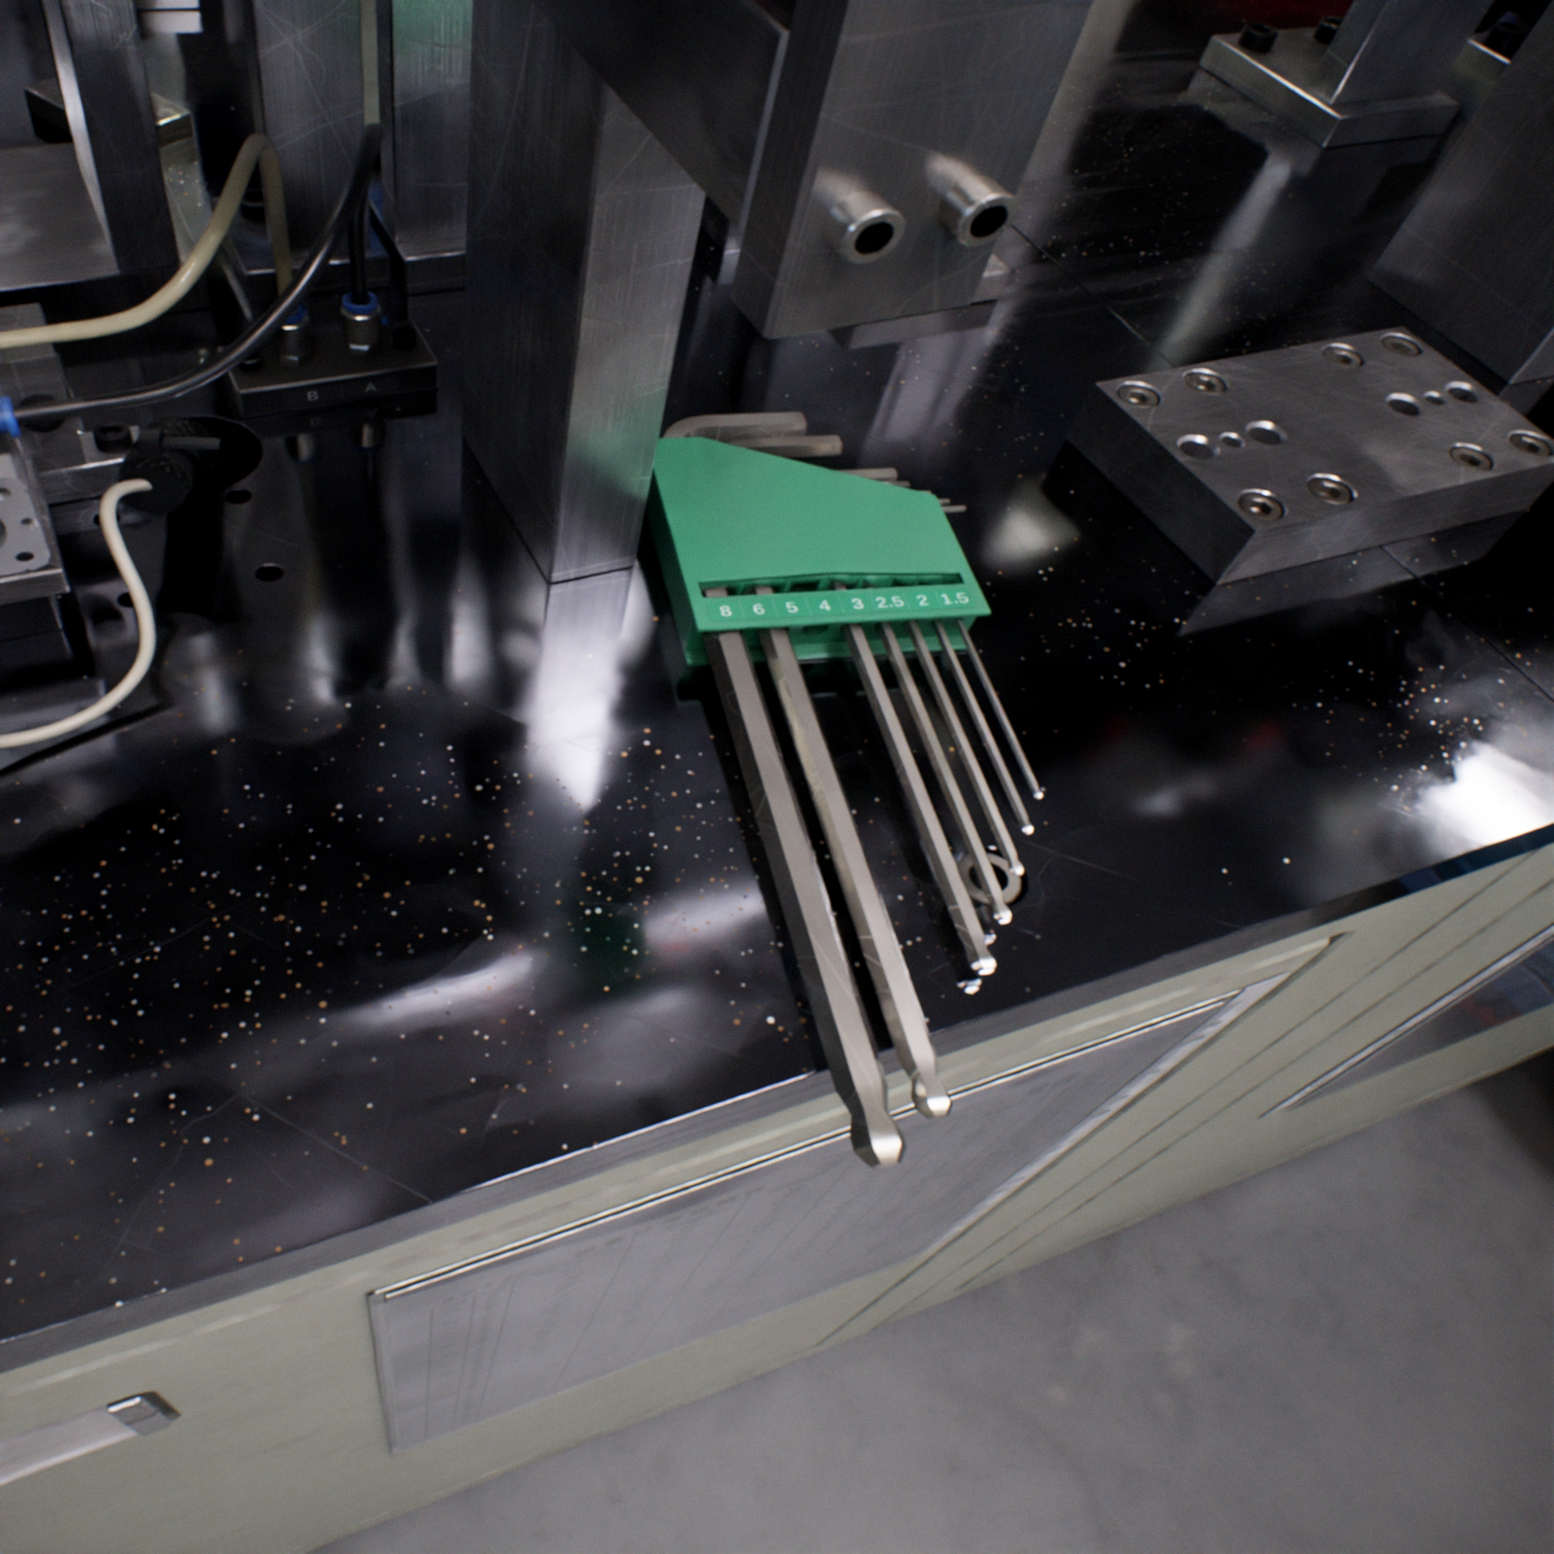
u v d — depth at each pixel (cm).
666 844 27.9
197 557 32.4
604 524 31.6
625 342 27.1
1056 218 46.5
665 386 28.5
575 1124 23.8
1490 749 31.5
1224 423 35.7
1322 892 28.4
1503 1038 78.0
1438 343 43.1
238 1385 31.3
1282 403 36.5
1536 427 36.8
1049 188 47.9
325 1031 24.6
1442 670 33.1
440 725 29.5
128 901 26.0
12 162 40.8
